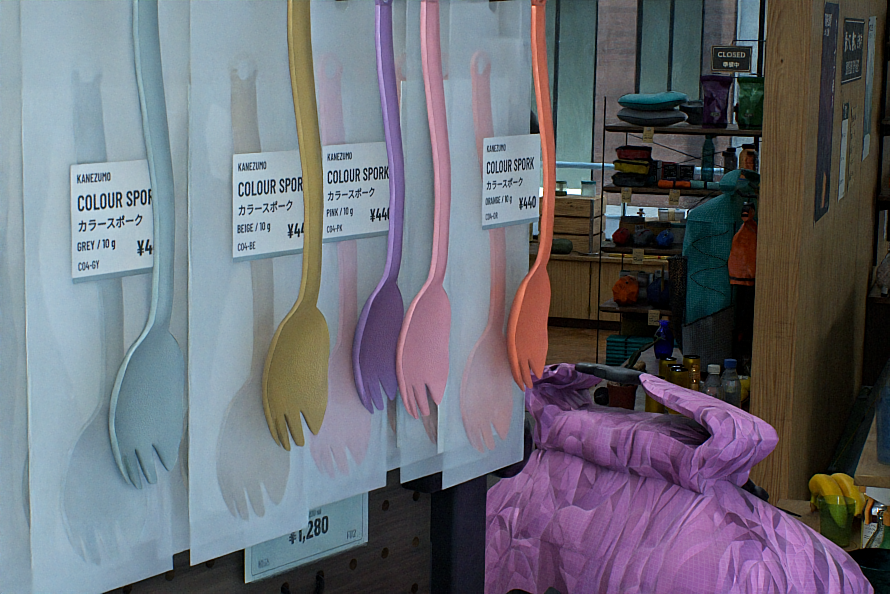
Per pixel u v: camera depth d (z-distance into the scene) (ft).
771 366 14.725
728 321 18.414
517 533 3.429
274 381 2.187
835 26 16.348
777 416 14.769
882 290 22.991
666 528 3.171
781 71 14.363
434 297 2.392
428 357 2.424
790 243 14.535
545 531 3.374
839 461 19.011
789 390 14.708
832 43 16.170
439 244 2.337
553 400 3.470
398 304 2.464
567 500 3.362
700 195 28.226
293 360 2.216
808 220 15.161
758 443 3.150
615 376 3.358
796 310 14.598
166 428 2.053
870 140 21.869
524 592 3.251
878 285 23.023
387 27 2.359
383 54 2.355
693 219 18.532
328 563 2.844
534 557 3.384
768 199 14.539
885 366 21.845
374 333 2.453
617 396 16.496
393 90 2.371
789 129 14.409
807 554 3.145
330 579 2.853
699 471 3.144
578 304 35.535
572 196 36.361
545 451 3.466
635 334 29.833
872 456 8.075
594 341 34.213
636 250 28.577
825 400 17.971
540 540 3.379
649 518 3.214
